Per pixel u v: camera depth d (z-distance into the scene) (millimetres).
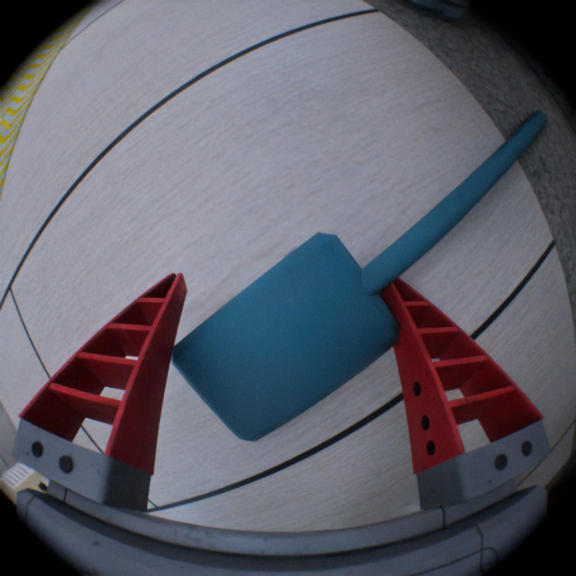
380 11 93
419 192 104
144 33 97
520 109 95
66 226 111
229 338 79
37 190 109
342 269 77
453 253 106
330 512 121
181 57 100
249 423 81
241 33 98
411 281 108
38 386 122
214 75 101
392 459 116
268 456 118
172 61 100
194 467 120
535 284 105
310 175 105
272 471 119
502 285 106
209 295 111
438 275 107
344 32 96
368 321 78
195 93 102
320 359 79
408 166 103
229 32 98
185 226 109
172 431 118
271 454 117
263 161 105
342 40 96
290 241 108
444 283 107
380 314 78
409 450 115
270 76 101
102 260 112
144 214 109
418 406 65
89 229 110
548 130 94
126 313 78
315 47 98
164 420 118
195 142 105
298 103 102
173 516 126
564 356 107
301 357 79
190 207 108
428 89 98
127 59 100
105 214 109
